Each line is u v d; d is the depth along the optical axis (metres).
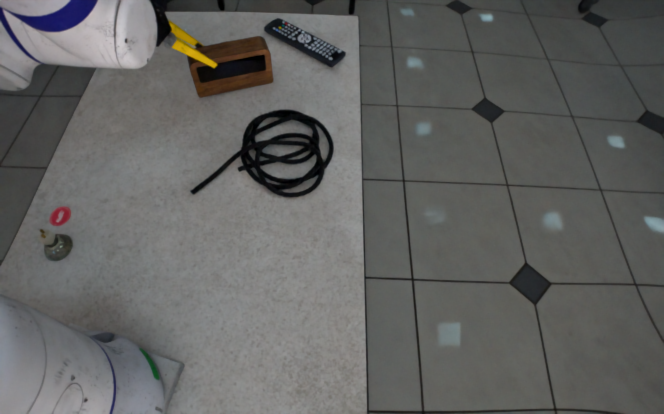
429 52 1.918
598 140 1.665
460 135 1.646
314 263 0.643
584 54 1.978
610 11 2.189
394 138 1.627
